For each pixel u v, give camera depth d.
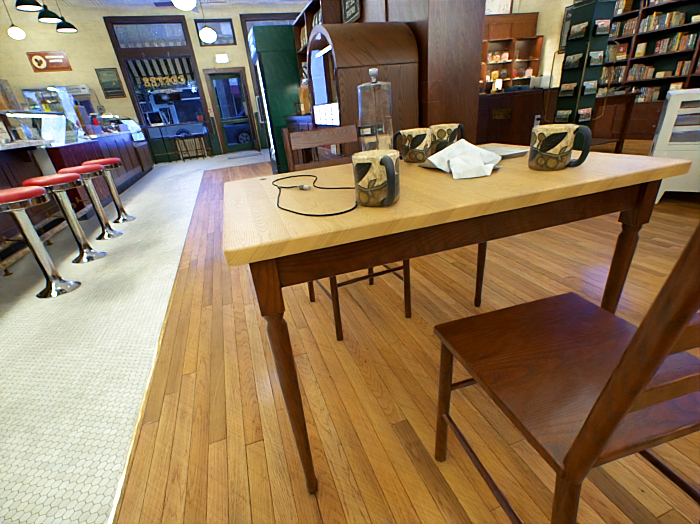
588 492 0.889
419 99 2.355
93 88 8.922
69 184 2.595
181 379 1.430
